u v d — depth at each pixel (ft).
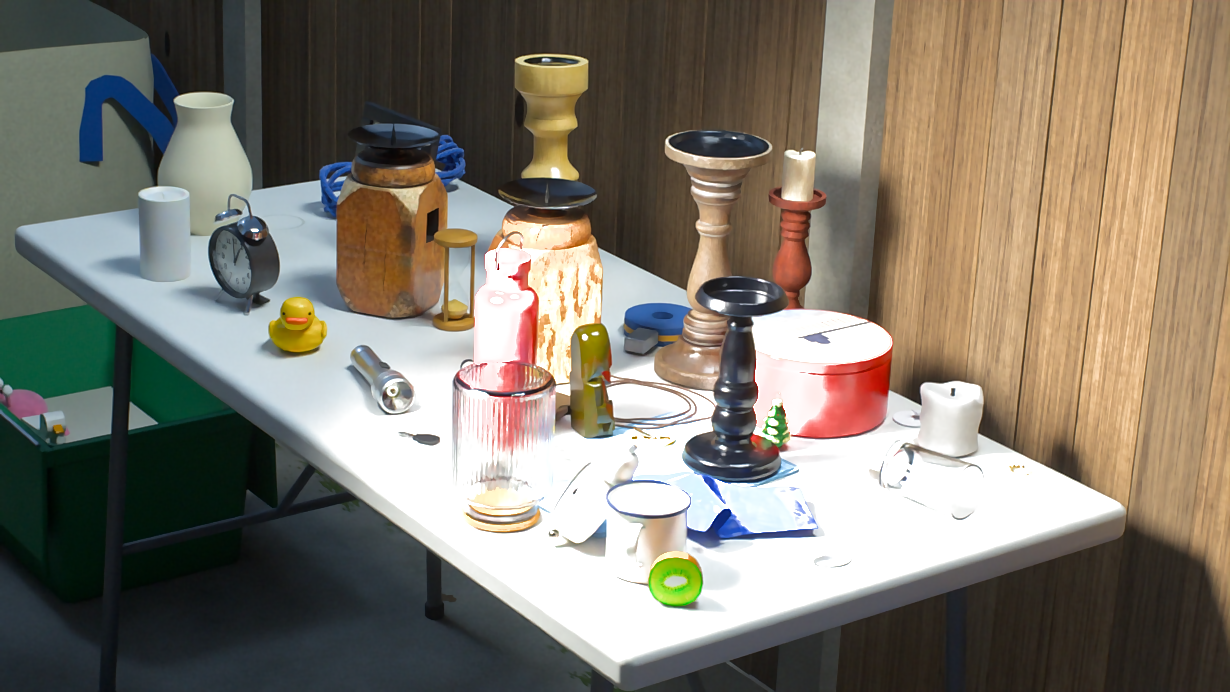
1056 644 9.651
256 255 10.152
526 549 8.200
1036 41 9.155
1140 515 9.144
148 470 12.827
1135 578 9.223
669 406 9.475
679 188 11.223
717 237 9.577
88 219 11.387
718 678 11.612
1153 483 9.059
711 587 7.986
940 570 8.256
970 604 10.032
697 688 9.232
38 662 12.261
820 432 9.205
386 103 13.359
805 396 9.155
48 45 16.784
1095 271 9.118
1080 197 9.109
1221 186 8.536
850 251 10.124
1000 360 9.625
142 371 14.257
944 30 9.570
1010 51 9.286
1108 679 9.441
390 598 13.098
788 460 9.017
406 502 8.547
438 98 12.890
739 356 8.712
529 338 8.879
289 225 11.428
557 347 9.576
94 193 15.093
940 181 9.744
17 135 14.645
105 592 11.616
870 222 10.104
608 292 10.717
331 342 9.985
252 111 14.622
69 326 14.344
